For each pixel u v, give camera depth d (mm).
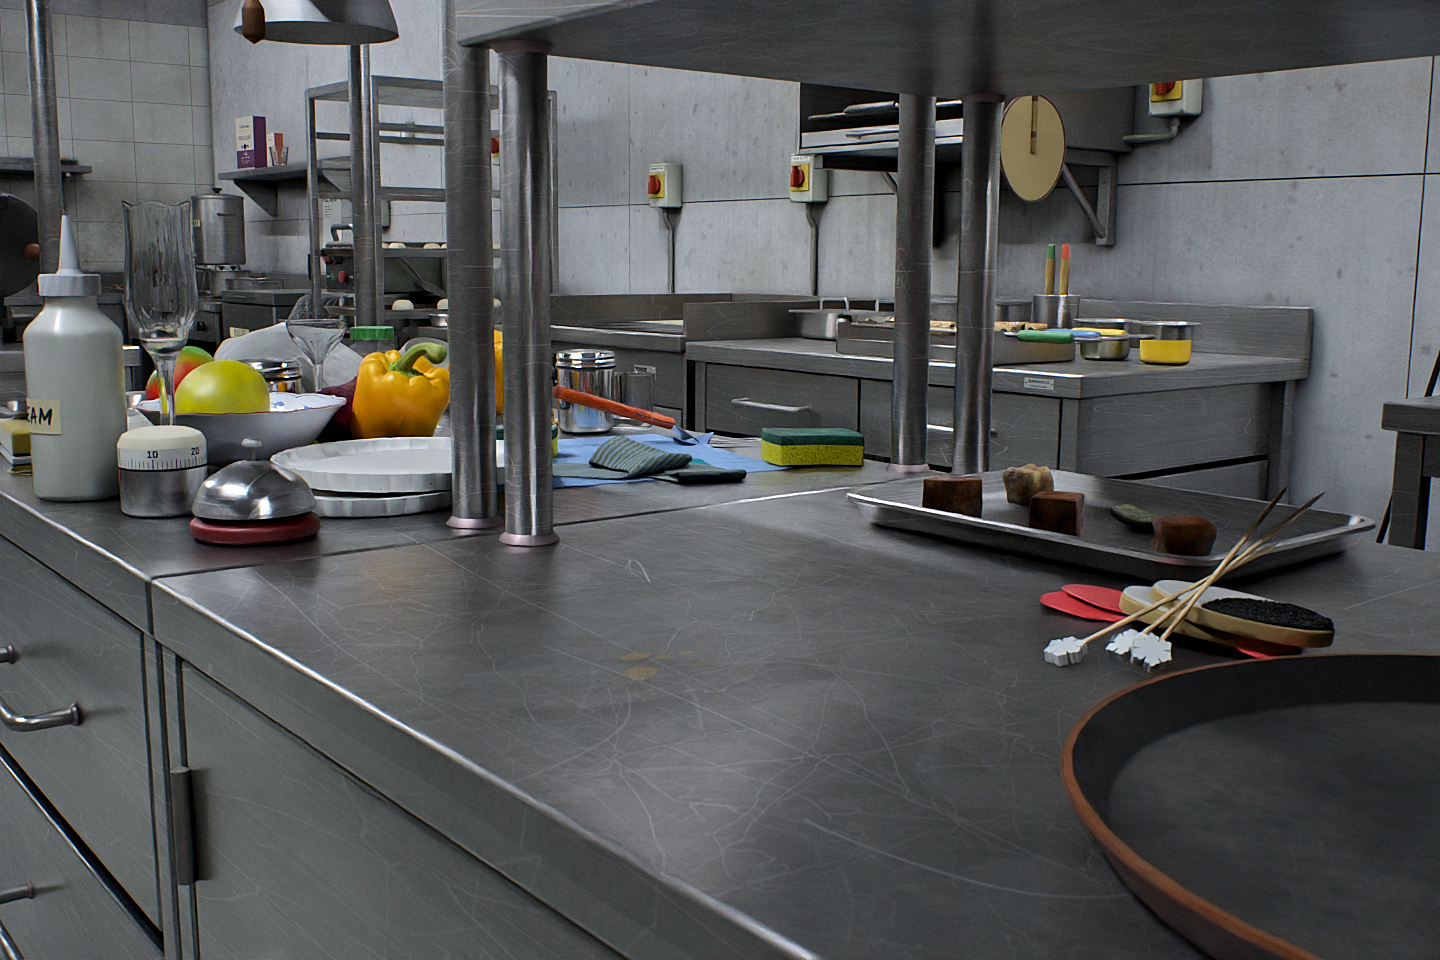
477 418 986
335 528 996
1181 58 941
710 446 1417
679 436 1467
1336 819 475
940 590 821
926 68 1005
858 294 3764
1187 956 390
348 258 4869
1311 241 2764
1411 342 2635
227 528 927
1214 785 506
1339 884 425
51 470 1084
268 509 931
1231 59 942
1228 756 536
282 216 6760
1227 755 537
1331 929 396
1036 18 790
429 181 5572
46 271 1842
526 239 909
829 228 3826
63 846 1099
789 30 840
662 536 973
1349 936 392
